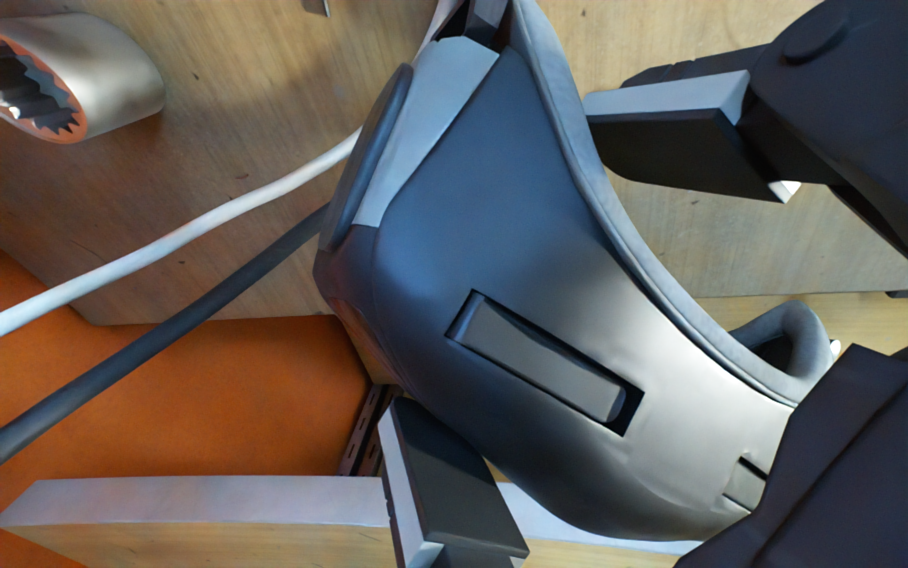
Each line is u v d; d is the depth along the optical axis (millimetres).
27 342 335
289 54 203
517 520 230
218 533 281
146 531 290
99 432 375
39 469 341
